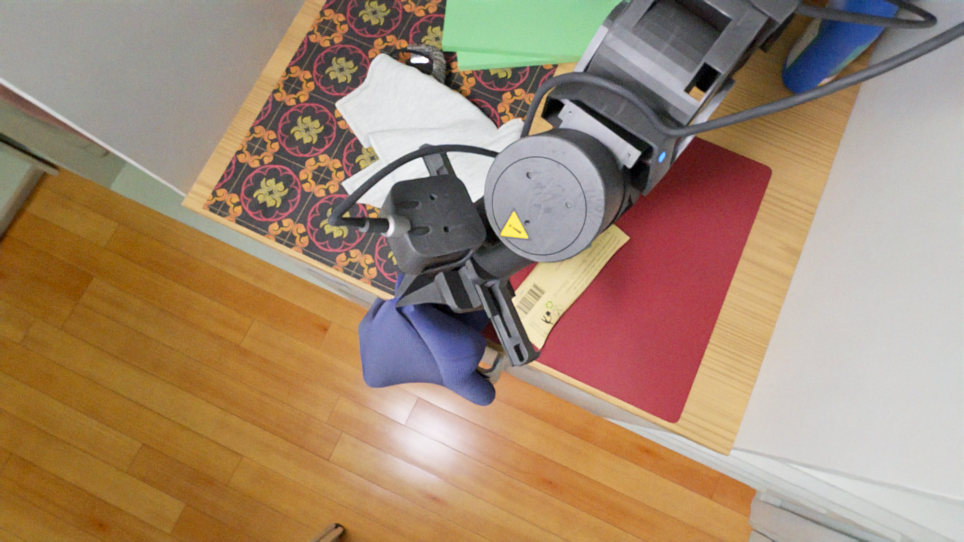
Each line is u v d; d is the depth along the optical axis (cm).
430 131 58.7
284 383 145.4
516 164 25.6
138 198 146.8
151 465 141.0
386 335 46.9
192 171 60.7
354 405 144.3
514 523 138.5
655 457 142.0
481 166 58.9
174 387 145.0
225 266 151.8
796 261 60.1
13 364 146.0
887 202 48.0
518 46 63.1
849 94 64.3
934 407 33.0
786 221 61.1
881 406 37.5
